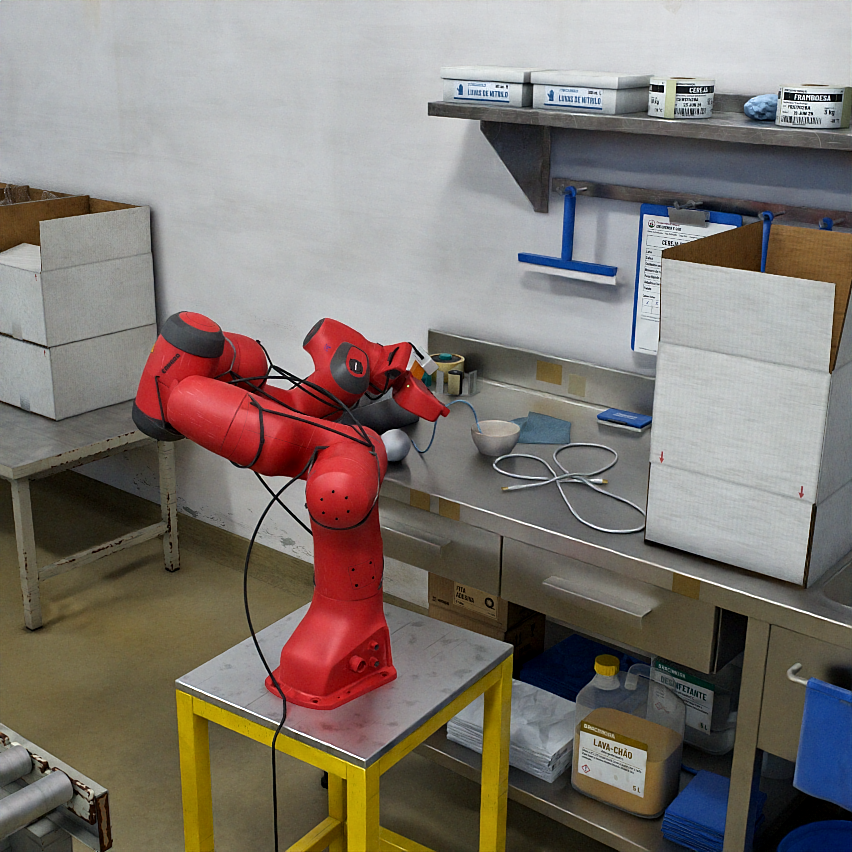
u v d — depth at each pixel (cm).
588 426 270.1
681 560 205.9
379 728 188.6
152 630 346.7
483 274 299.3
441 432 265.3
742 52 245.2
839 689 186.8
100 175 384.1
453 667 206.0
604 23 262.6
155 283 380.0
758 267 226.8
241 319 358.9
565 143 275.9
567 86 245.8
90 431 352.7
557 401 286.6
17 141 407.5
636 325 269.0
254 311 354.5
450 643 213.7
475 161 292.6
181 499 398.6
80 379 364.4
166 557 380.9
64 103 386.7
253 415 190.8
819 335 183.4
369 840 186.1
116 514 421.4
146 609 358.5
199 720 202.8
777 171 246.6
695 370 198.4
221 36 335.9
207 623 350.9
